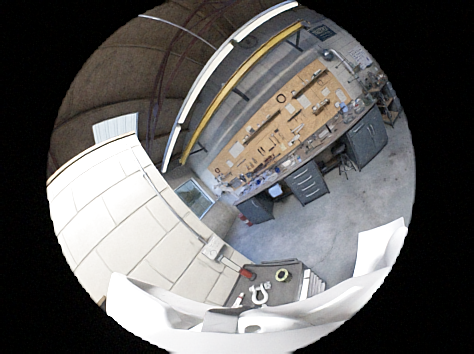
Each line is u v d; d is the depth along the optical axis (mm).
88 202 219
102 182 337
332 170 1749
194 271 458
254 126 2309
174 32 481
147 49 492
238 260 669
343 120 1025
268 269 477
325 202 1419
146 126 1766
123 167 484
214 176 3564
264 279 425
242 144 2475
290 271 366
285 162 1855
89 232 158
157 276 317
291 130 1941
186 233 578
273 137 2241
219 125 2694
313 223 1342
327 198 1434
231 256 661
